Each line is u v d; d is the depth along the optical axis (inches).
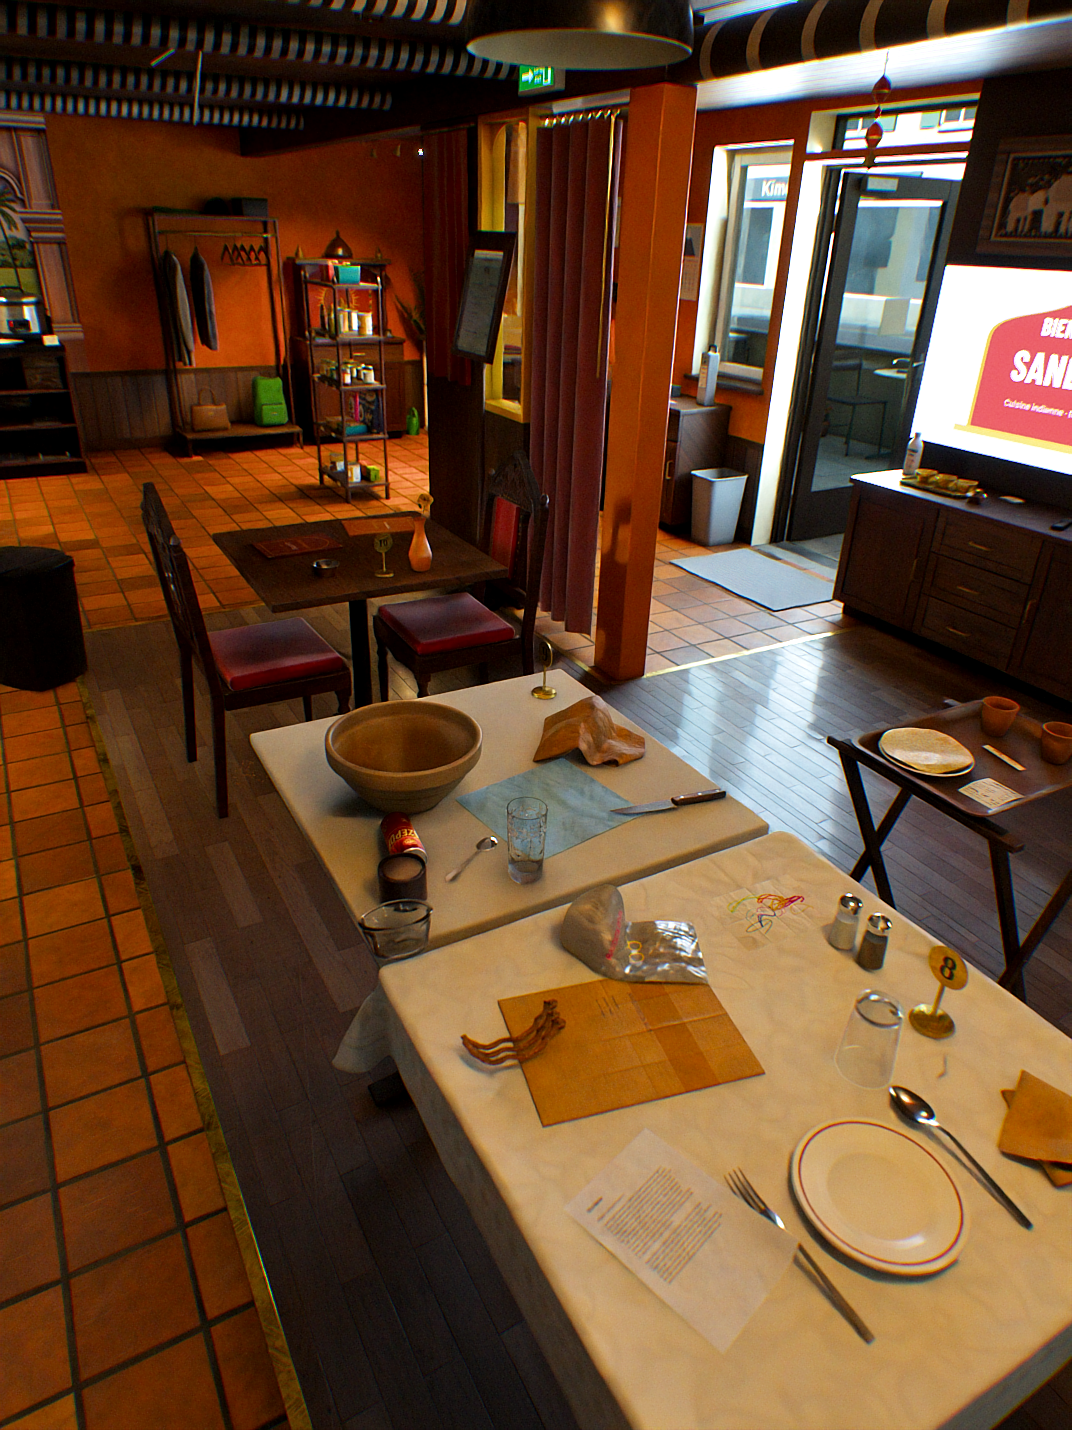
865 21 91.01
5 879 105.28
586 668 160.40
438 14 104.20
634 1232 39.13
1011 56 135.46
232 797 121.62
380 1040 53.91
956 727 82.17
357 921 56.61
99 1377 60.47
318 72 170.09
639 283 129.81
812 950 54.99
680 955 53.43
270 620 175.79
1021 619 150.69
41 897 102.67
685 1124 43.99
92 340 283.60
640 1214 39.86
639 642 154.76
